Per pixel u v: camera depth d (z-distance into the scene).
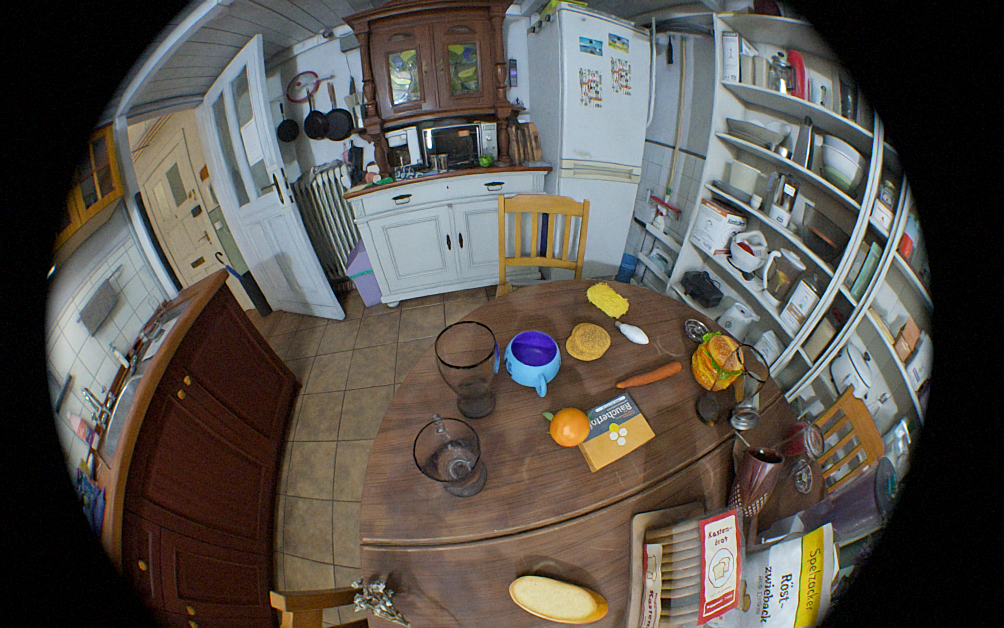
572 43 0.690
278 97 0.879
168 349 0.387
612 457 0.342
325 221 1.593
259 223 1.232
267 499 0.727
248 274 1.753
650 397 0.431
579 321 0.593
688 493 0.285
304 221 1.628
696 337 0.527
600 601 0.189
